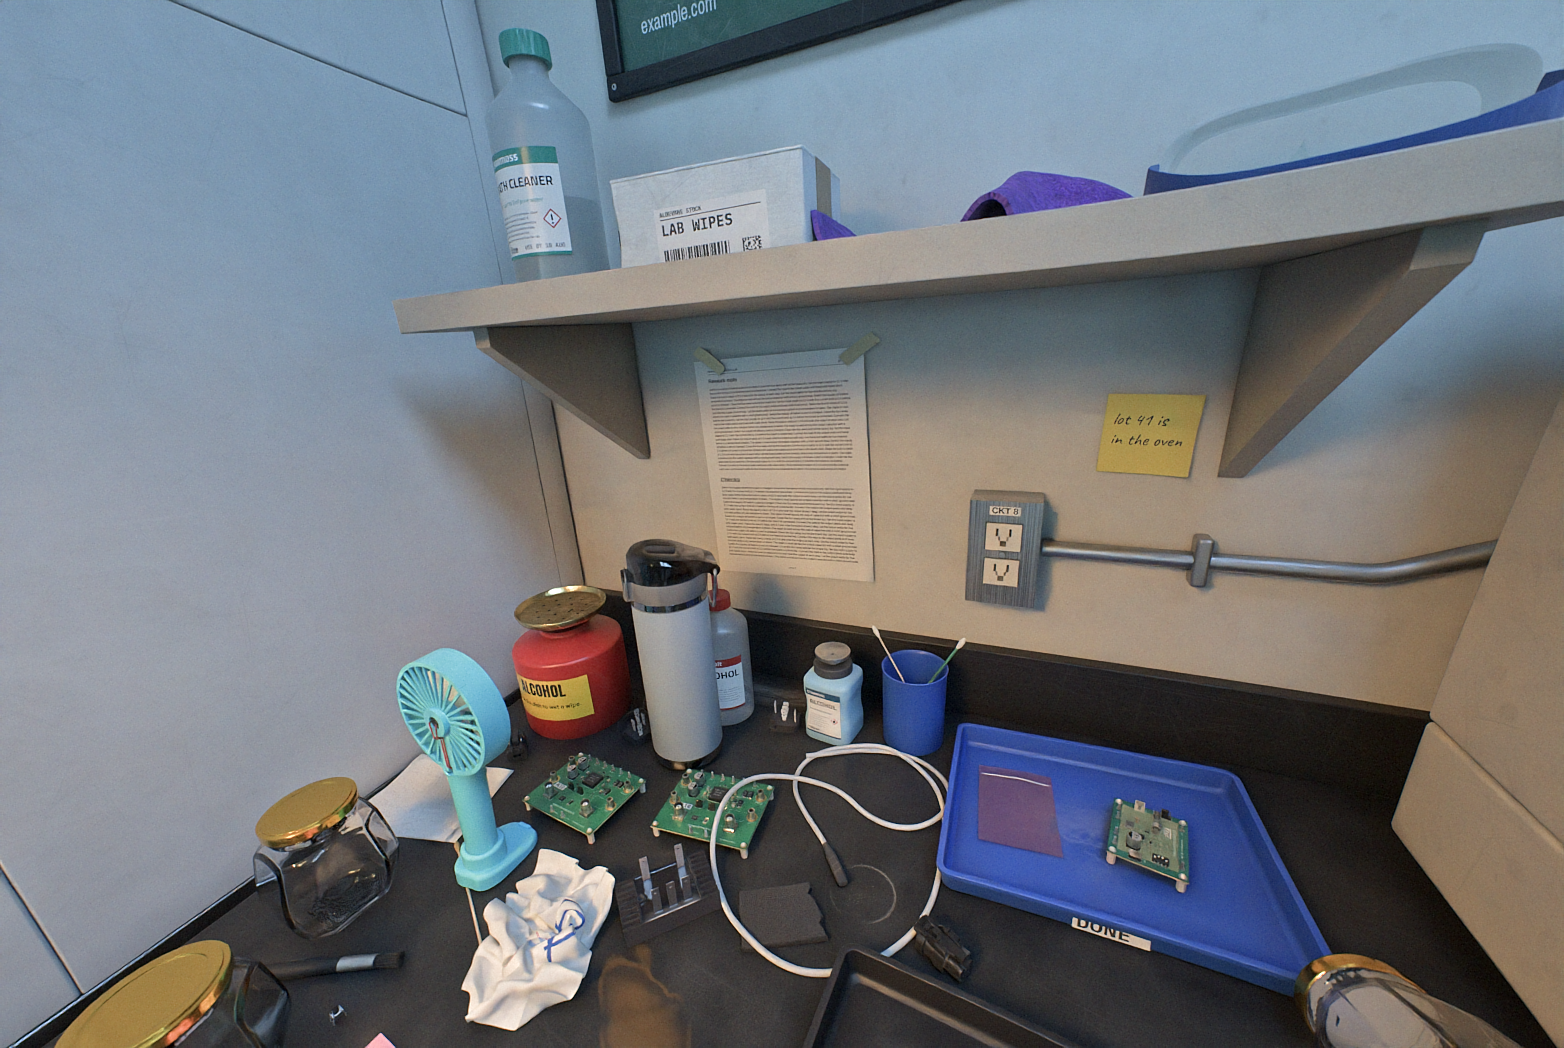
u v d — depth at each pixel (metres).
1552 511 0.381
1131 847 0.495
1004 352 0.582
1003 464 0.617
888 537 0.699
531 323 0.542
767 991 0.423
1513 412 0.457
